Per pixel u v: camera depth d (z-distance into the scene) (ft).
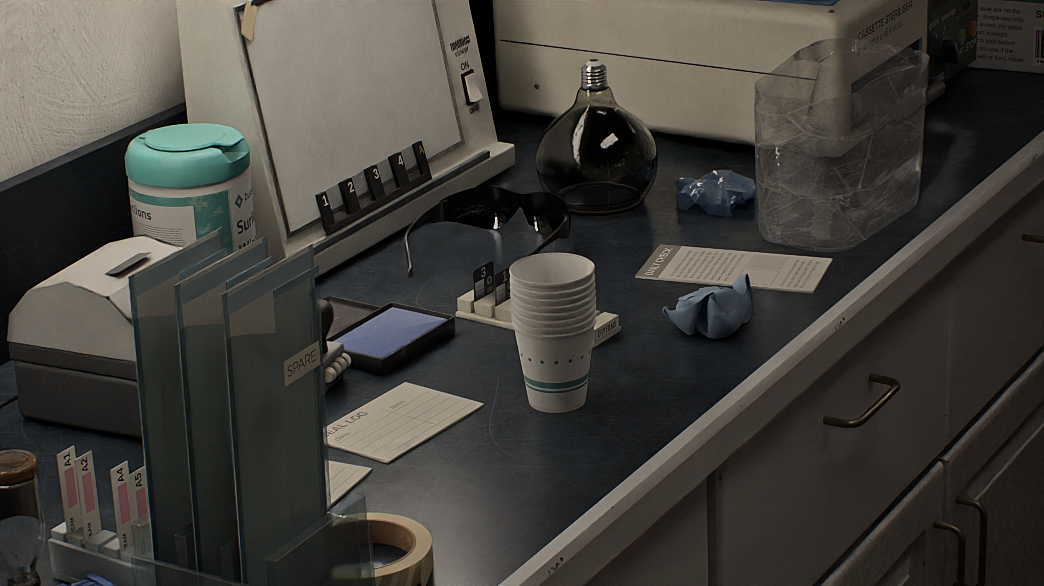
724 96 8.103
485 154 7.949
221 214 6.792
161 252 6.327
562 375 6.205
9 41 6.626
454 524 5.687
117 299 6.075
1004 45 8.954
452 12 7.918
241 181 6.831
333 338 6.695
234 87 7.040
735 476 6.470
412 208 7.609
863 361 7.166
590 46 8.324
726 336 6.670
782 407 6.510
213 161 6.730
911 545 7.901
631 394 6.352
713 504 6.451
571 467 5.951
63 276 6.187
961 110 8.557
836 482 7.136
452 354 6.660
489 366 6.570
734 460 6.447
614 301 6.980
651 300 6.974
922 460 7.777
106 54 6.991
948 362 7.876
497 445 6.090
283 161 7.156
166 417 4.900
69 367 6.195
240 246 6.874
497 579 5.422
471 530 5.654
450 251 7.431
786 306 6.885
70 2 6.818
